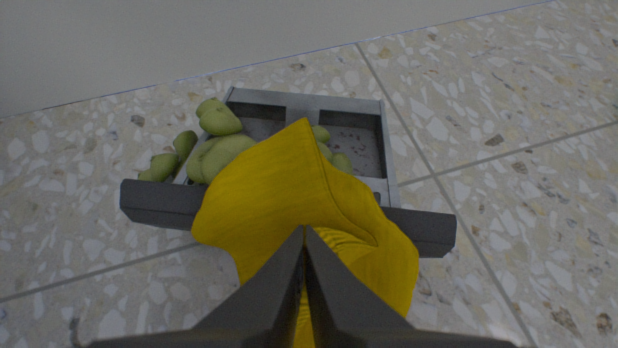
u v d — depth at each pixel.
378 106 0.226
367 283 0.184
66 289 0.192
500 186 0.225
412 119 0.255
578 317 0.184
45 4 0.202
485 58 0.289
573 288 0.192
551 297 0.189
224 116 0.185
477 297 0.189
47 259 0.200
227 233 0.172
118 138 0.246
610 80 0.276
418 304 0.187
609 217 0.214
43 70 0.235
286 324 0.087
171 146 0.242
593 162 0.235
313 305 0.100
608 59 0.289
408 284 0.180
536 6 0.327
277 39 0.272
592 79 0.276
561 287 0.192
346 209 0.152
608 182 0.227
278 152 0.156
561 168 0.233
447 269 0.197
